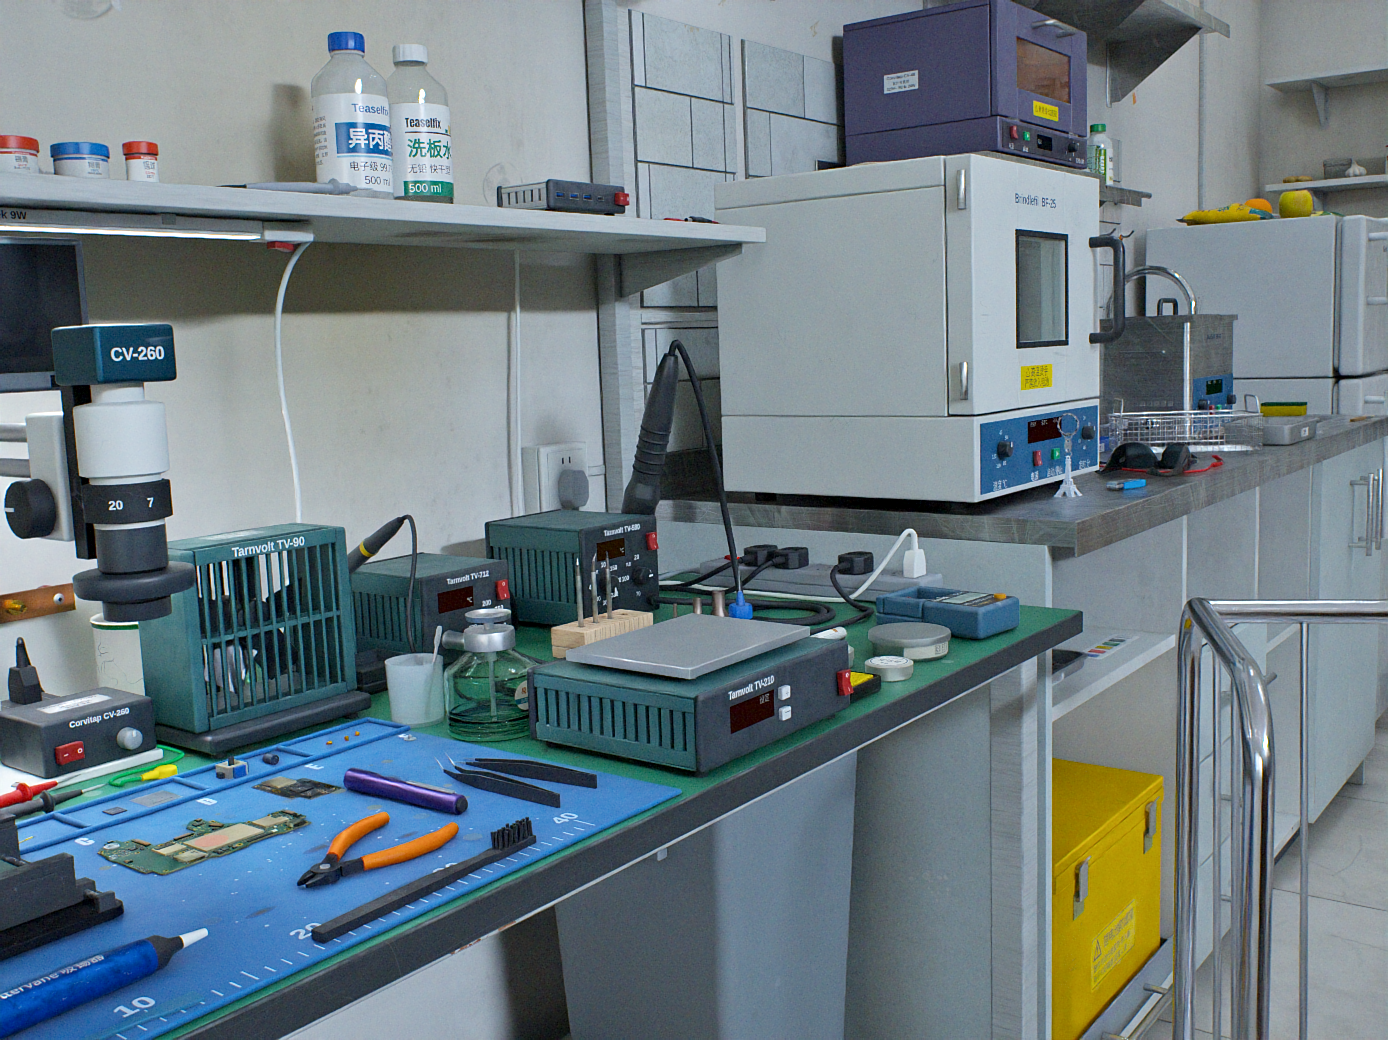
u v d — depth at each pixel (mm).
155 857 824
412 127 1337
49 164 1198
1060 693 1670
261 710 1084
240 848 835
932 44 2092
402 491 1541
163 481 758
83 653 1246
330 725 1126
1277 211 4225
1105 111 3186
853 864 1760
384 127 1298
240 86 1347
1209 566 2304
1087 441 1868
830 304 1686
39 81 1186
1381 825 2841
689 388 1944
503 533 1494
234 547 1057
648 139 1844
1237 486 2019
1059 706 1626
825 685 1065
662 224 1491
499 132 1633
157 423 751
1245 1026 1099
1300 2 4107
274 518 1406
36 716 994
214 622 1083
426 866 799
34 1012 614
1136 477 1929
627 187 1805
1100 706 2049
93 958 646
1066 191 1771
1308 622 1359
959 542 1609
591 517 1519
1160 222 3529
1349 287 3062
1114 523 1612
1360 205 4080
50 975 630
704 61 1934
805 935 1522
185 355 1314
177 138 1295
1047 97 2184
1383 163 4027
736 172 2009
